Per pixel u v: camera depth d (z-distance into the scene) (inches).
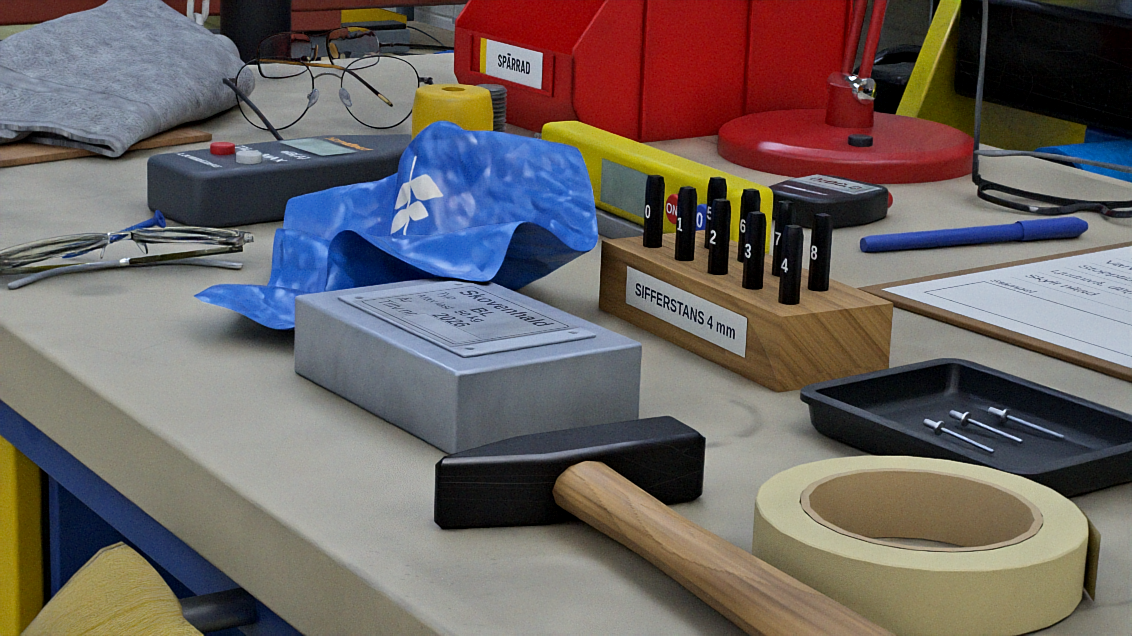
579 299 44.10
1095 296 45.23
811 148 56.21
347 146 51.42
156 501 35.80
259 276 44.89
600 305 43.46
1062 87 67.33
